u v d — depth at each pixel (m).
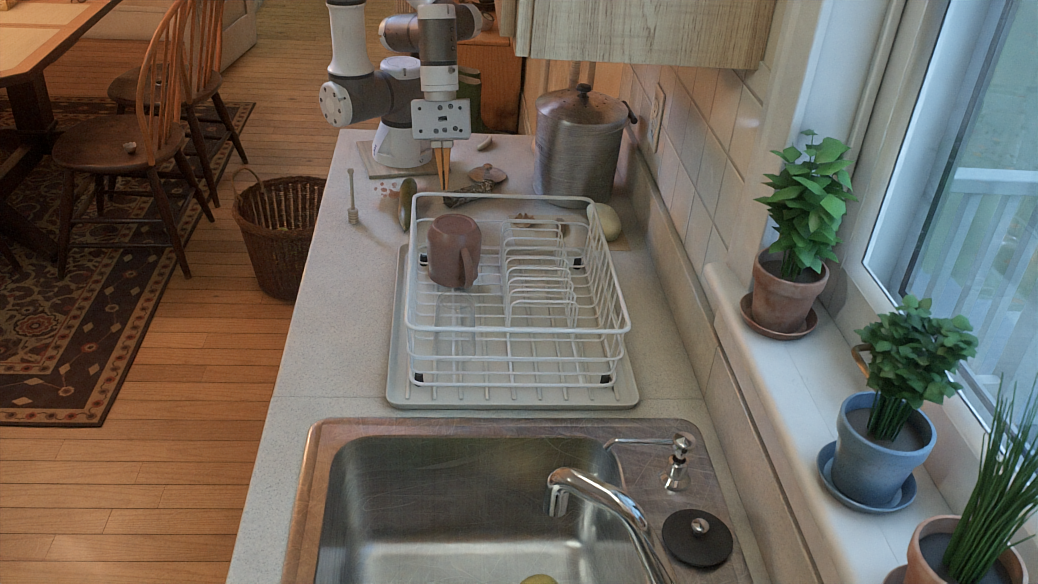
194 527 2.107
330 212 1.624
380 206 1.657
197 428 2.394
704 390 1.244
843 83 0.952
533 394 1.222
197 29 4.279
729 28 1.059
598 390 1.240
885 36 0.912
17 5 3.074
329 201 1.659
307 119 4.218
